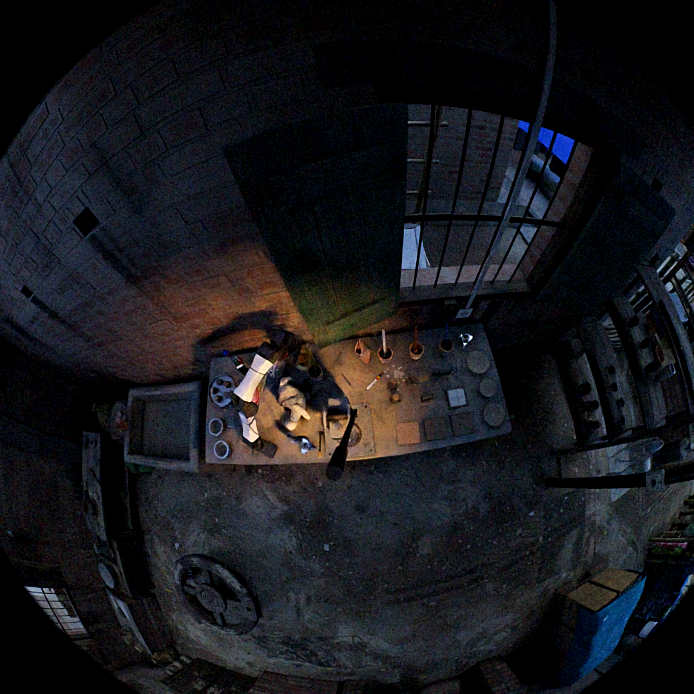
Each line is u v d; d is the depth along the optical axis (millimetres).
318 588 1495
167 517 1761
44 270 456
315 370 1292
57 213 315
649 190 315
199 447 1555
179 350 1364
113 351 1228
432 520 1690
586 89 179
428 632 1199
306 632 1268
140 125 270
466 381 1283
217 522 1763
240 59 223
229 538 1699
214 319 1132
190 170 463
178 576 1163
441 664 950
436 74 303
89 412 1776
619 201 454
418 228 1751
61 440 1217
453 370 1315
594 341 1345
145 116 254
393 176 535
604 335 1353
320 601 1434
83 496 1261
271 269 897
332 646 1183
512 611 1149
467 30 161
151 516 1752
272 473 1944
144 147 334
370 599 1426
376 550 1626
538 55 156
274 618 1336
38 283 482
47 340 872
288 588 1495
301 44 222
